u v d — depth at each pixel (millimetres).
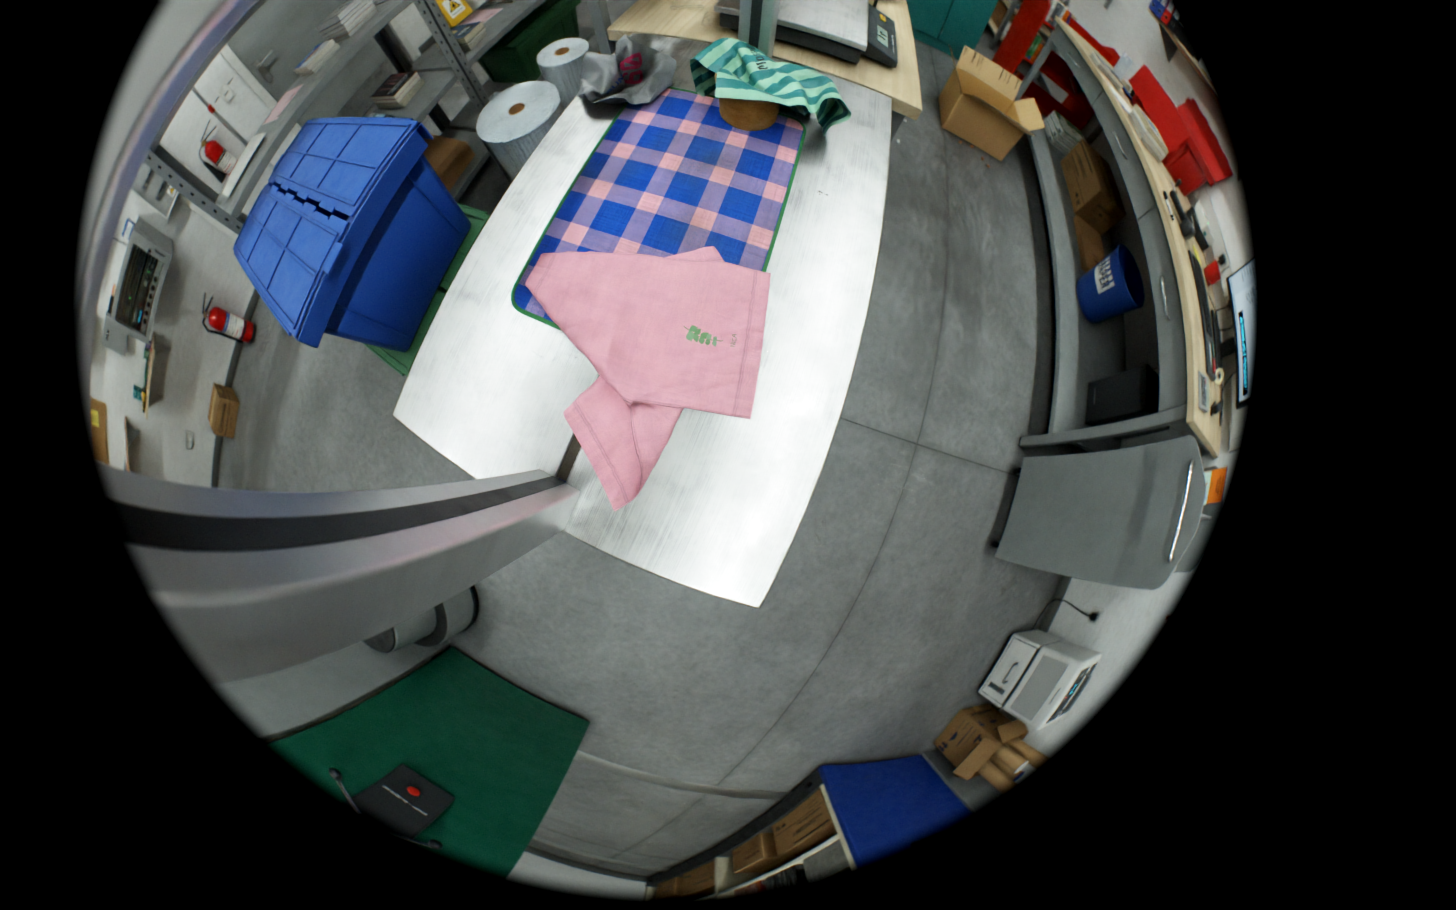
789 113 554
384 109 1102
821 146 527
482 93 1272
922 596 864
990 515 922
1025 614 685
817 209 490
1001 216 1323
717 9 590
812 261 465
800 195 499
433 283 690
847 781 427
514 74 1546
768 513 372
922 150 1469
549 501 310
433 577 140
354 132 497
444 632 777
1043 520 643
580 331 435
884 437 1093
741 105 491
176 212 714
